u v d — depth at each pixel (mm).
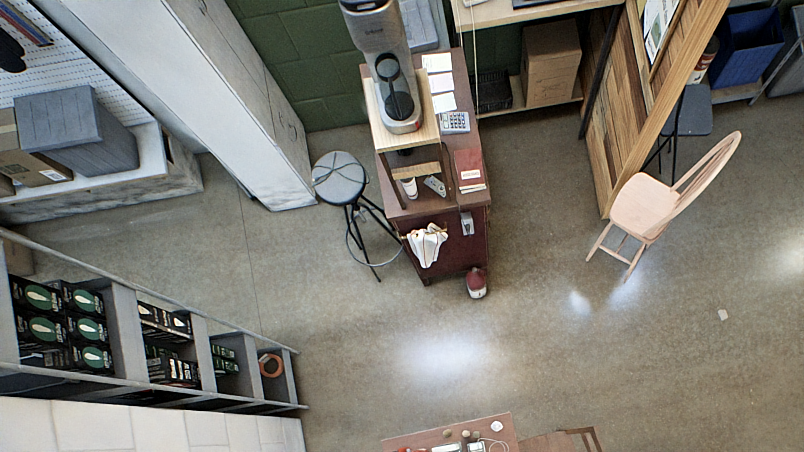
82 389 1172
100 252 2209
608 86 1811
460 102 1497
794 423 2183
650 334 2197
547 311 2200
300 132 2098
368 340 2195
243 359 1768
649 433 2181
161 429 1264
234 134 1676
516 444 1430
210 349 1495
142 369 1183
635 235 1771
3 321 858
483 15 1486
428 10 1627
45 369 911
